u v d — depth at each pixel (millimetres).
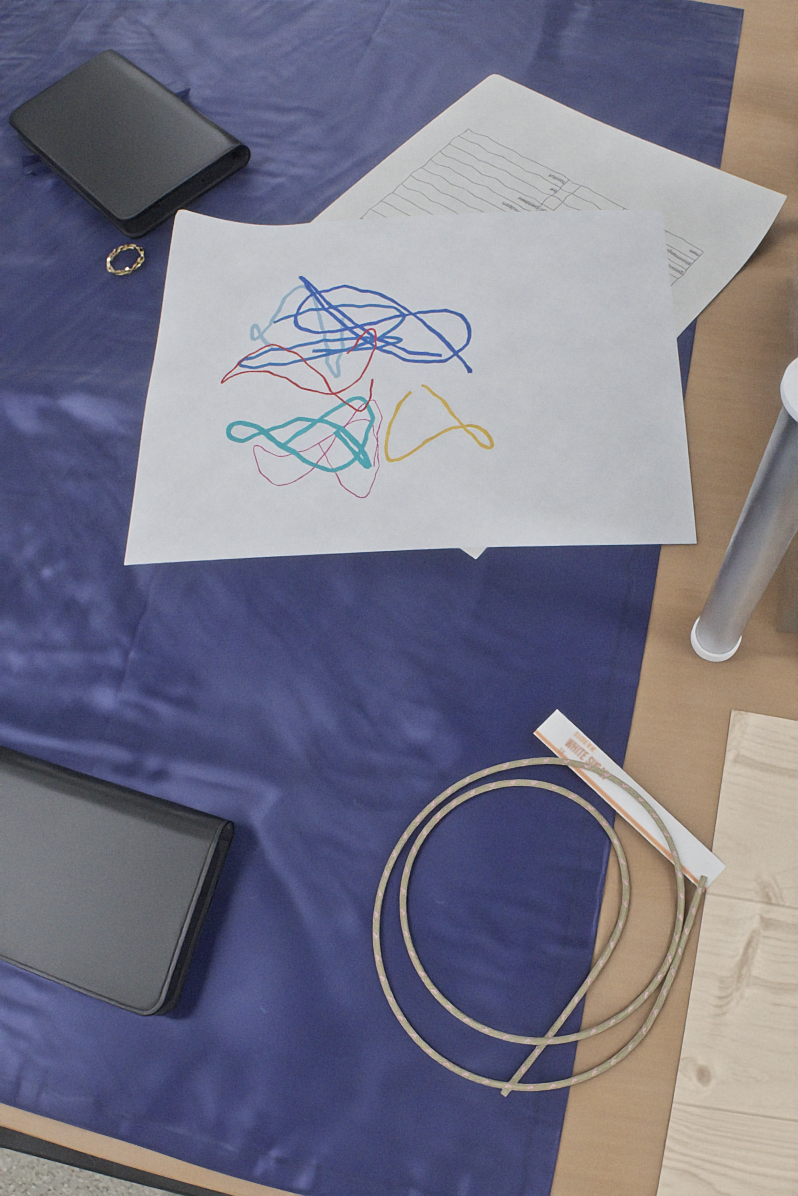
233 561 422
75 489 433
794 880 383
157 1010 353
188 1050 365
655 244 469
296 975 374
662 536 424
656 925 380
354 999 371
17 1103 358
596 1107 361
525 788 394
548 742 394
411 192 481
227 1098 360
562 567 420
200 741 399
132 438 440
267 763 395
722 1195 351
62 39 531
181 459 435
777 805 392
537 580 418
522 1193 351
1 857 369
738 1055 365
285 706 403
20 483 435
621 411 441
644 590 417
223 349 452
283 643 411
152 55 522
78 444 440
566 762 388
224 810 391
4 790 377
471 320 455
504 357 449
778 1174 353
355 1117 359
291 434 438
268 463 434
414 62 513
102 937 361
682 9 528
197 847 371
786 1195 350
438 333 453
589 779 389
